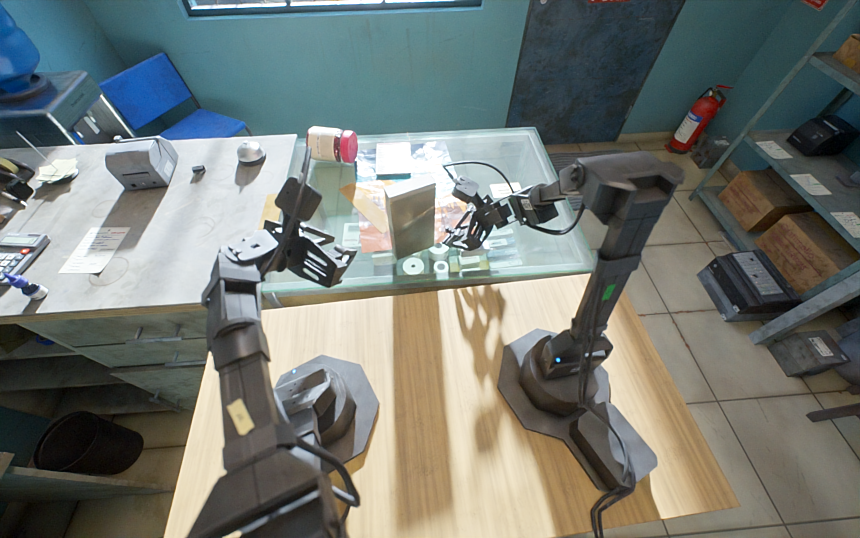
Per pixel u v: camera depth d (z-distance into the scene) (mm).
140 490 1270
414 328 746
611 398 660
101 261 860
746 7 2006
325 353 715
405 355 711
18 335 1041
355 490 345
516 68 2187
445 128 2487
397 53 2063
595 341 526
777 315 1758
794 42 2007
